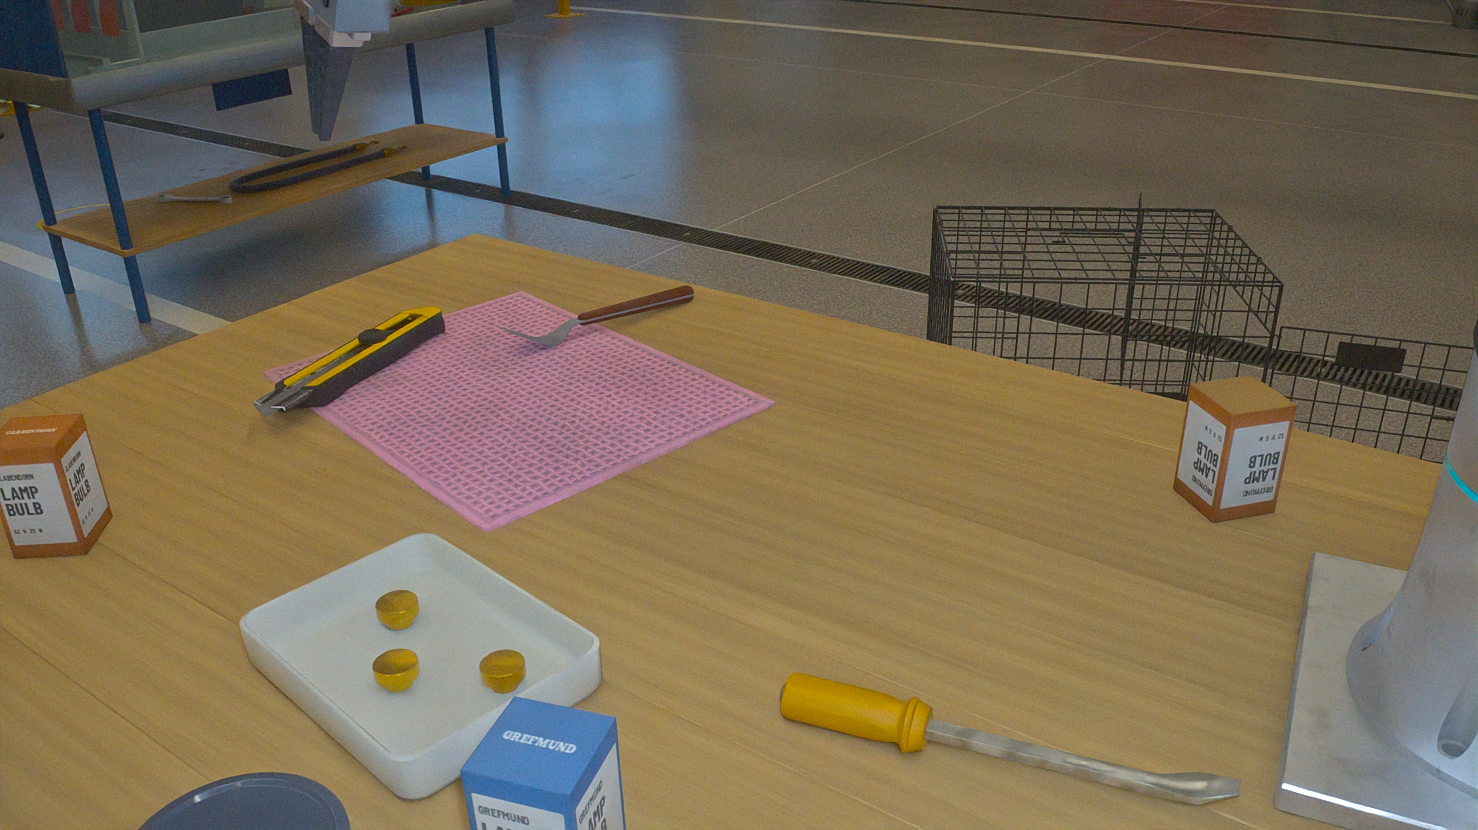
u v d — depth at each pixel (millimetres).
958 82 6182
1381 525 721
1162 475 781
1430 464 787
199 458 827
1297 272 3585
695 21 8197
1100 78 6239
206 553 718
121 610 666
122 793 537
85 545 716
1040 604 657
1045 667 609
